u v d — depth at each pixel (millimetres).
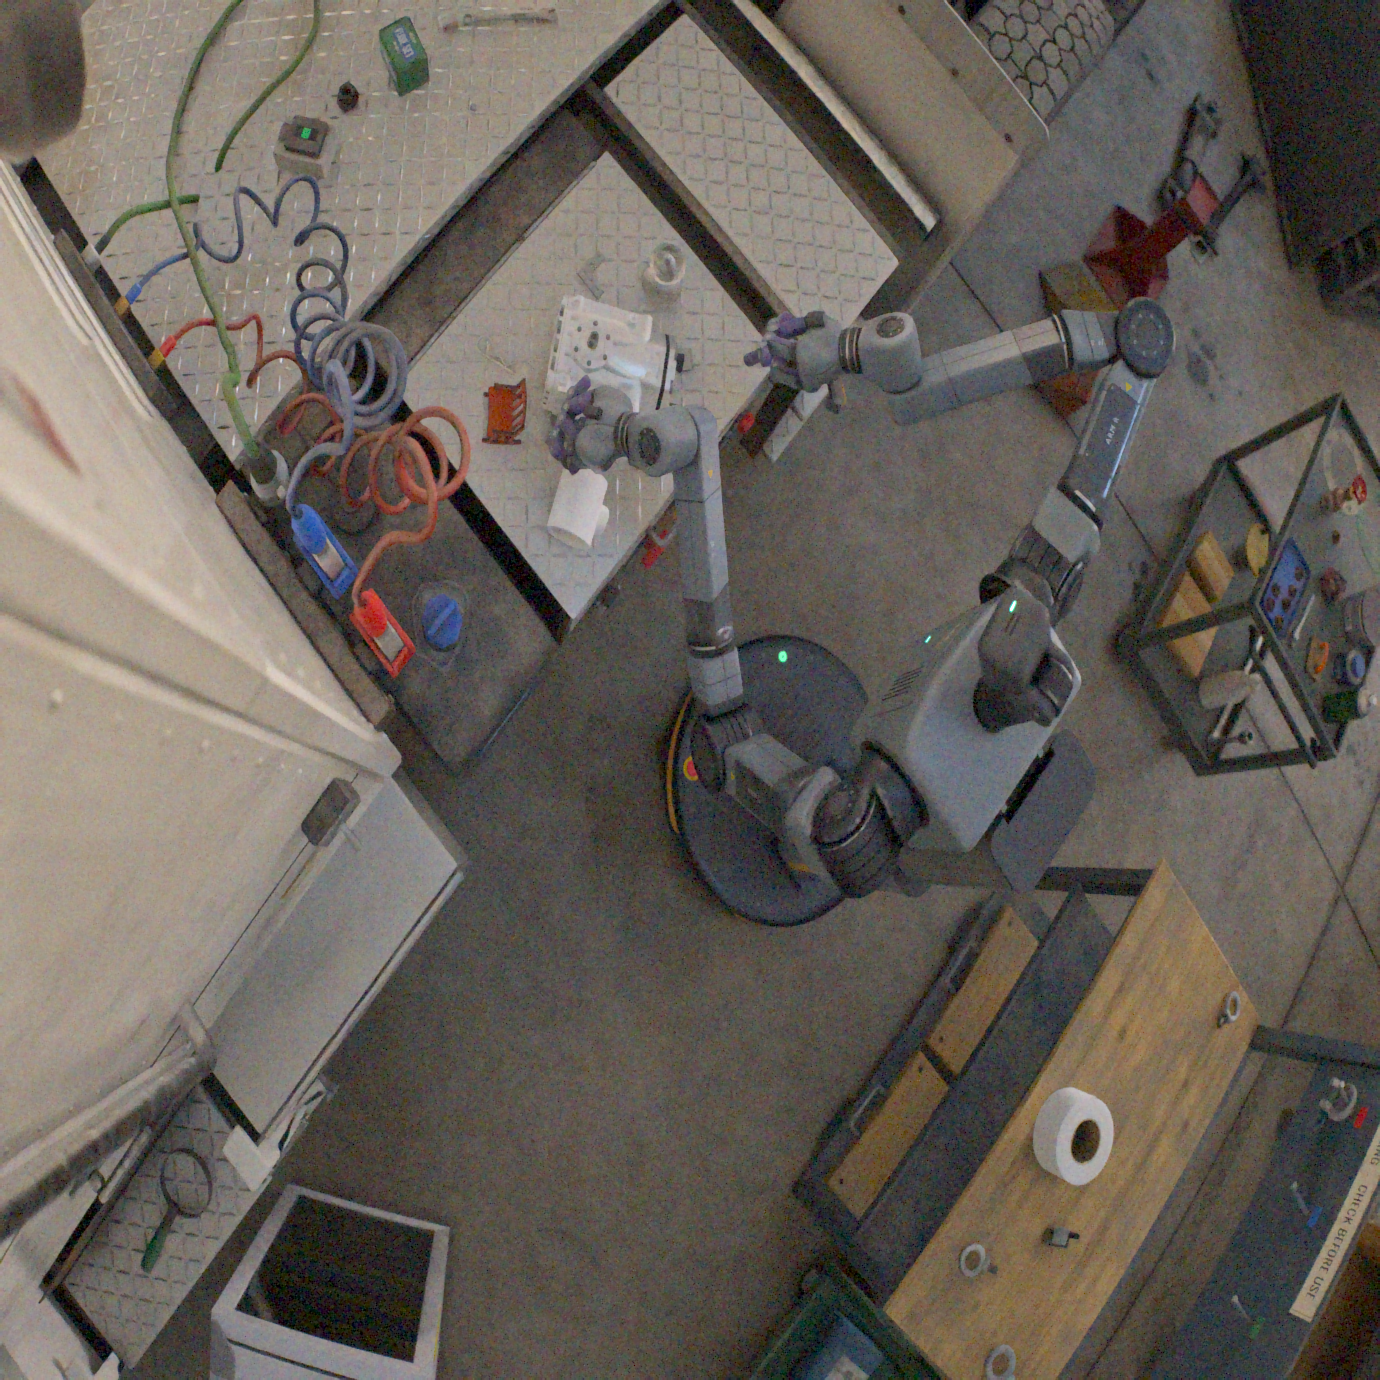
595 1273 2654
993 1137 2359
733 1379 2686
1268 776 3191
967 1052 2768
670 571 2874
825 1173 2707
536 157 1924
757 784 1585
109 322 1442
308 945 1687
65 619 368
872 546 2986
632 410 1657
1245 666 2959
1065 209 3244
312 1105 2173
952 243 2151
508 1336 2592
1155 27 3451
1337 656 2342
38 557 321
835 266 1972
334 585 1404
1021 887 1422
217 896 983
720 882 2554
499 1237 2619
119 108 1687
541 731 2772
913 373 1522
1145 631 2913
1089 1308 1982
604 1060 2718
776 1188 2764
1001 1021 2364
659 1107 2731
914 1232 2302
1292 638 2315
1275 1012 3120
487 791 2732
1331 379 3443
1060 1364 1959
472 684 1815
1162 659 2916
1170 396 3250
